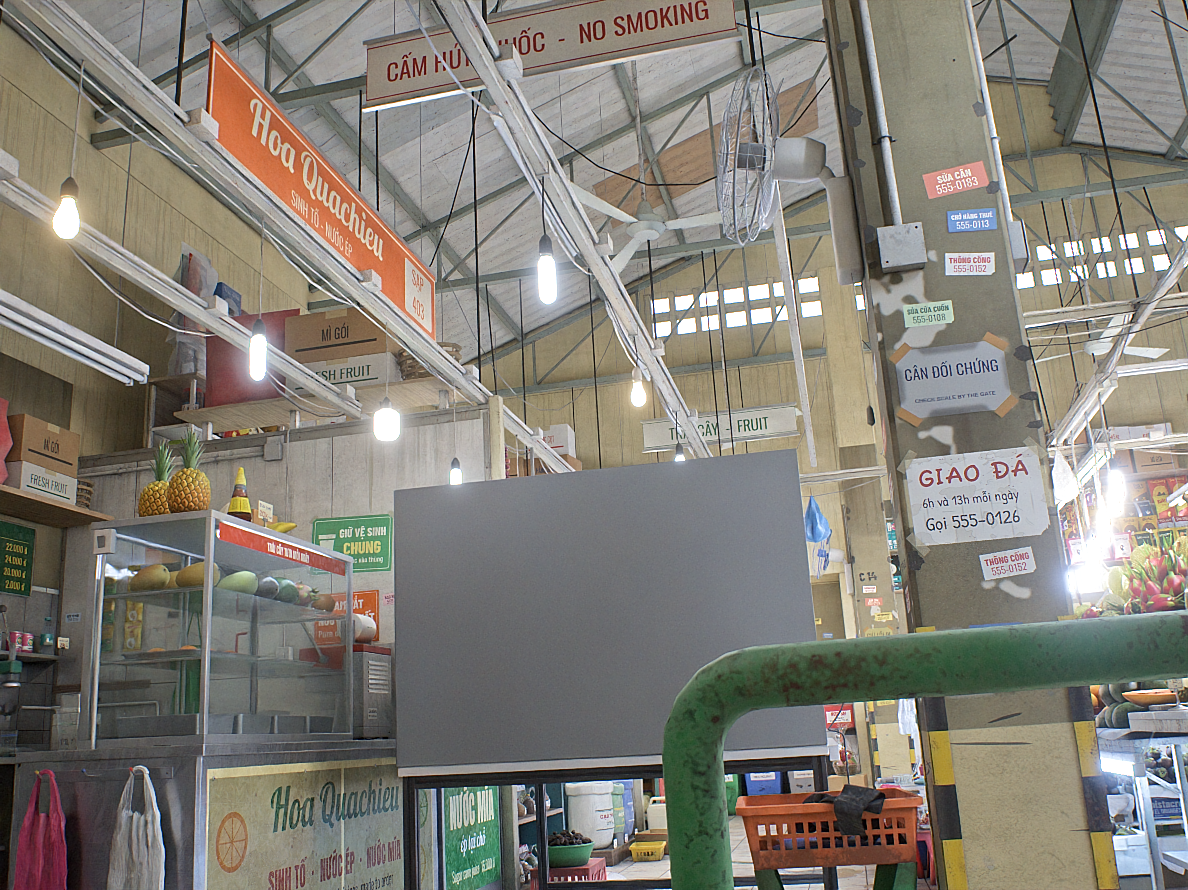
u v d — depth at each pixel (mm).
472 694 3250
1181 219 10783
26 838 2759
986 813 1969
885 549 8345
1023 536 2077
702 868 404
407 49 3709
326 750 3408
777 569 3154
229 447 5860
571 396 11888
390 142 8276
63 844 2729
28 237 5980
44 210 3438
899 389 2207
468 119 8392
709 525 3230
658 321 12007
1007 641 394
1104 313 4909
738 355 11548
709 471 3272
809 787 10395
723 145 2596
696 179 10545
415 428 5621
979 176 2279
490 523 3377
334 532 5578
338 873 3416
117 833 2683
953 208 2277
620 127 9274
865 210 2323
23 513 5556
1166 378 10434
